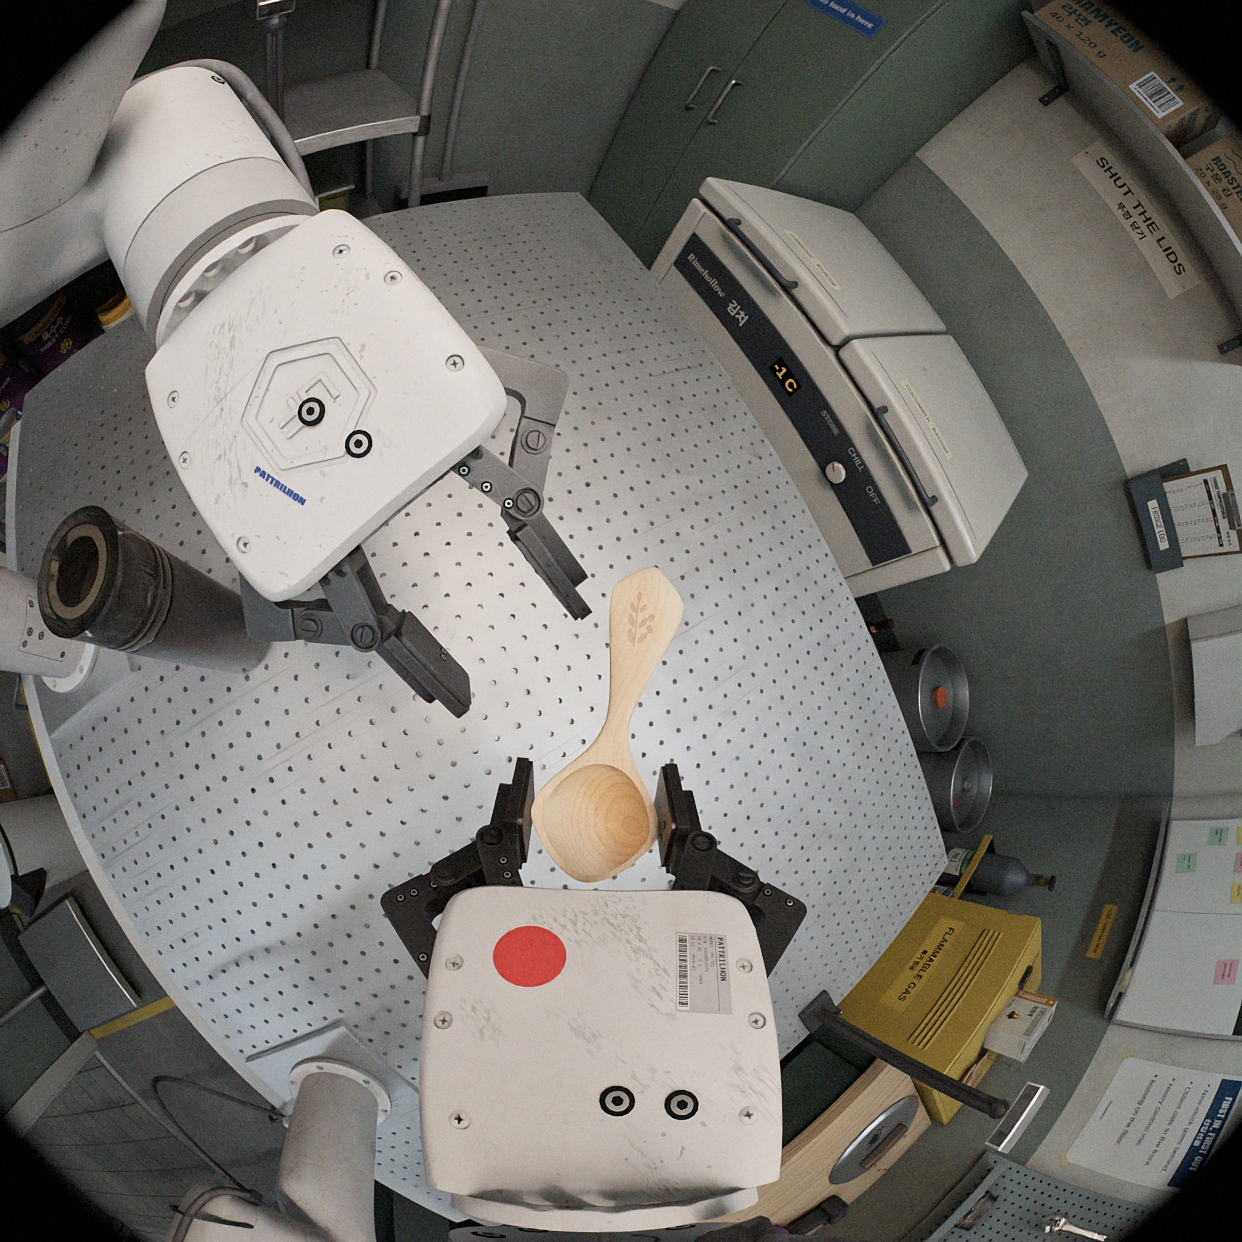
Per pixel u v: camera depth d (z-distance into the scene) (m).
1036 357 0.752
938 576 1.389
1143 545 0.697
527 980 0.095
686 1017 0.088
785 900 0.141
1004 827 1.301
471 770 0.422
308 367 0.094
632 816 0.199
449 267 0.501
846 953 0.552
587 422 0.534
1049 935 0.778
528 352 0.522
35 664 0.184
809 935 0.531
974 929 0.768
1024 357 0.782
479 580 0.457
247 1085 0.623
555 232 0.580
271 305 0.083
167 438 0.084
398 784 0.394
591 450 0.529
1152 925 0.487
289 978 0.302
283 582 0.110
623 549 0.522
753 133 0.638
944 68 0.289
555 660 0.472
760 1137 0.058
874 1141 0.419
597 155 0.964
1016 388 0.851
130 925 0.232
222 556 0.356
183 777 0.310
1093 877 0.806
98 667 0.268
